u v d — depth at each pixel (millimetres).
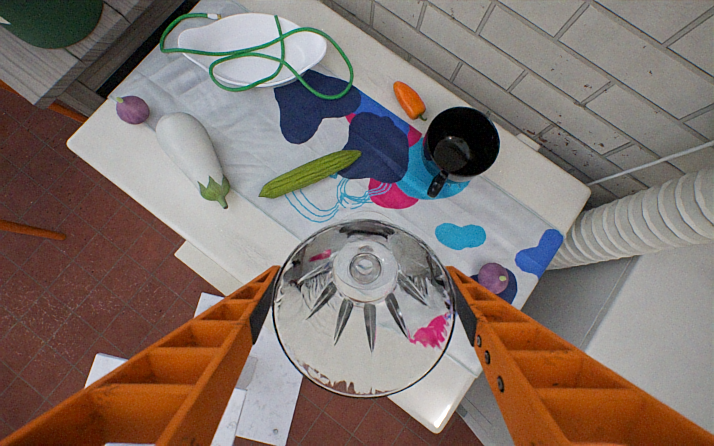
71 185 1425
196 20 633
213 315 128
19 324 1328
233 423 697
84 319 1339
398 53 769
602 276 644
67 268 1369
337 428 1306
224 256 564
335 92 617
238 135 598
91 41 587
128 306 1353
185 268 1385
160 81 610
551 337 110
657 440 82
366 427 1311
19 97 1481
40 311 1338
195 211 575
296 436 1297
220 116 603
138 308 1353
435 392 540
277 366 1323
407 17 660
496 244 583
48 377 1300
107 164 583
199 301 1353
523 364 101
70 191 1421
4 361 1304
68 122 1470
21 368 1302
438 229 583
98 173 1438
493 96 692
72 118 1405
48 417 79
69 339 1325
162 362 103
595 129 600
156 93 604
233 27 610
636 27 428
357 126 609
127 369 96
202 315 123
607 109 552
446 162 593
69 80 589
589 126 603
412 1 619
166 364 103
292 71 577
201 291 1373
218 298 1357
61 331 1329
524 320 121
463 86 723
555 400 85
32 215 1399
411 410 536
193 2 1127
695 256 593
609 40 462
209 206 577
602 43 471
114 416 89
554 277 788
